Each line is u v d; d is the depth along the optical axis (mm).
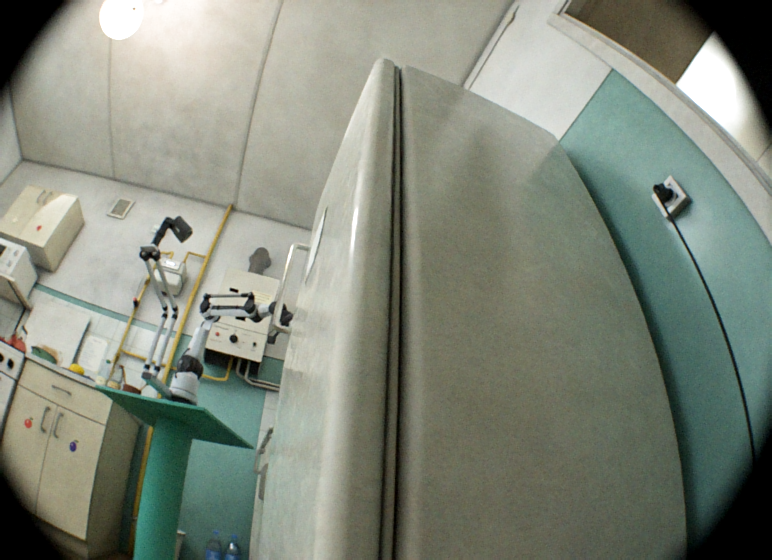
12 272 1528
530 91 1278
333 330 368
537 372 392
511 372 379
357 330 345
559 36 1105
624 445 374
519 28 1442
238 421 2018
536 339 423
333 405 303
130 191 2641
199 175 2651
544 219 606
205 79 2011
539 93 1212
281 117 2276
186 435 1053
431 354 357
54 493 914
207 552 1408
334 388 313
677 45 1067
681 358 519
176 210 2718
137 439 1693
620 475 343
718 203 482
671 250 597
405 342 366
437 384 339
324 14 1710
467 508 273
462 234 486
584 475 329
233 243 2748
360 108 804
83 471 1049
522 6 1437
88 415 1202
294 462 402
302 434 393
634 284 686
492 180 613
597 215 734
